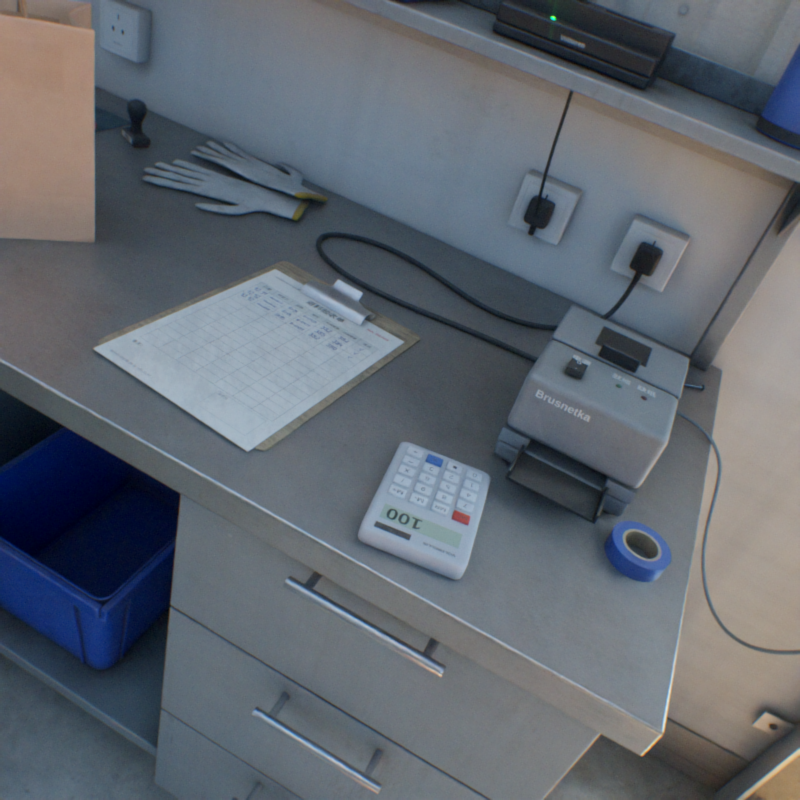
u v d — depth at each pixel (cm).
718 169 97.8
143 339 77.5
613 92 79.4
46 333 74.6
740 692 140.1
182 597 84.3
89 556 137.1
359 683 77.8
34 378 69.1
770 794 139.6
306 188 117.7
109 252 89.7
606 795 148.0
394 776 84.1
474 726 73.0
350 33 109.7
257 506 64.2
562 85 81.2
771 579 125.1
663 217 103.8
